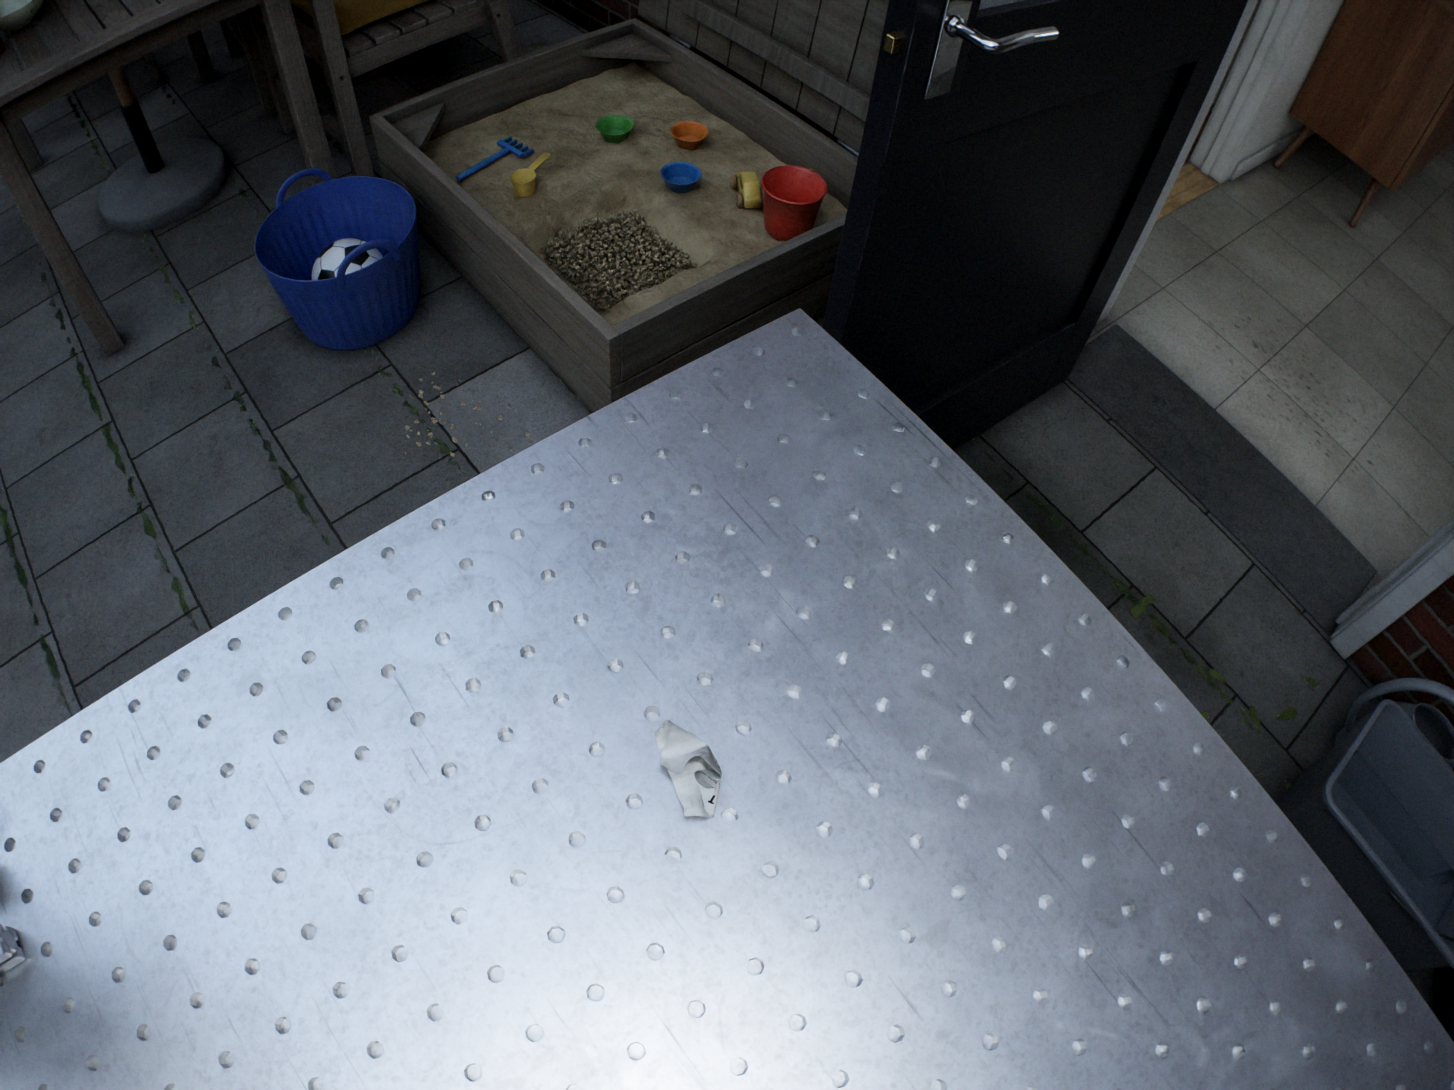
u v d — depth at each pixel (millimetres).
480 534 788
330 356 1952
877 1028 598
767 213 1859
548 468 820
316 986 613
